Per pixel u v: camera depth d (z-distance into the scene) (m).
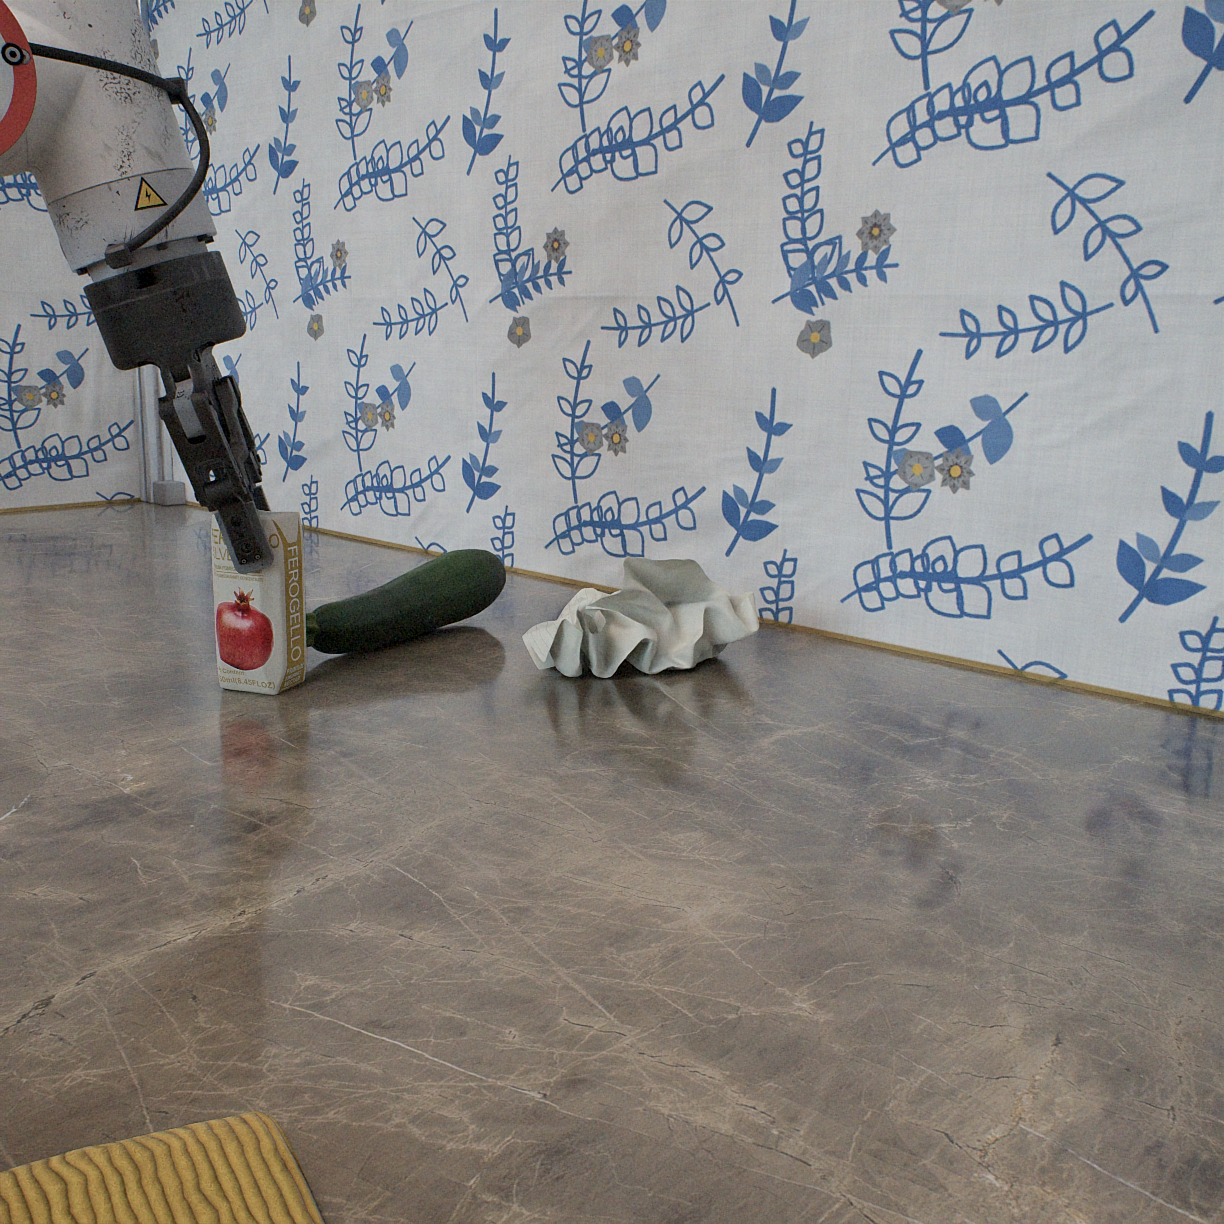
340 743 0.627
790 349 0.875
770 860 0.500
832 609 0.884
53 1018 0.371
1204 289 0.688
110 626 0.859
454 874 0.478
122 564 1.085
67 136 0.600
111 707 0.676
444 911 0.447
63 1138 0.316
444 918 0.442
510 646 0.835
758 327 0.890
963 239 0.777
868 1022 0.381
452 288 1.102
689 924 0.442
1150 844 0.527
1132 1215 0.299
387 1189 0.301
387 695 0.713
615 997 0.392
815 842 0.519
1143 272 0.708
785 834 0.527
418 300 1.136
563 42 0.973
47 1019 0.370
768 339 0.886
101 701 0.686
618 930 0.436
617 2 0.931
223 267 0.659
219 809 0.536
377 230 1.160
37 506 1.396
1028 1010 0.391
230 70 1.279
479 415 1.104
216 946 0.417
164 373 0.638
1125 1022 0.386
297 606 0.710
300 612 0.714
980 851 0.514
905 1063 0.360
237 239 1.317
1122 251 0.714
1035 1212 0.299
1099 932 0.445
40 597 0.944
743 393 0.908
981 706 0.725
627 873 0.483
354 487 1.244
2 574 1.027
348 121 1.164
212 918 0.437
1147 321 0.711
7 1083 0.338
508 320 1.061
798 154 0.847
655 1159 0.315
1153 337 0.710
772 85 0.853
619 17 0.932
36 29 0.582
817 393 0.866
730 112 0.879
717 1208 0.297
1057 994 0.401
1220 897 0.477
